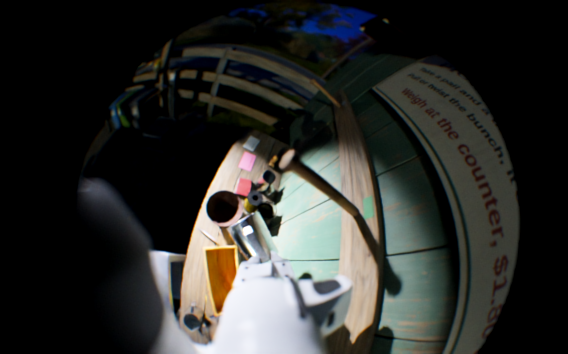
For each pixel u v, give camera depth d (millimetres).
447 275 88
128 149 620
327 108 577
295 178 624
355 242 219
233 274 553
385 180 217
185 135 1211
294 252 429
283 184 758
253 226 263
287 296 96
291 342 56
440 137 103
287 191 661
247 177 712
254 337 55
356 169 264
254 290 96
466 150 62
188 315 384
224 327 64
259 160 778
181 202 1123
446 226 106
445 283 86
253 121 1847
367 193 224
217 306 469
